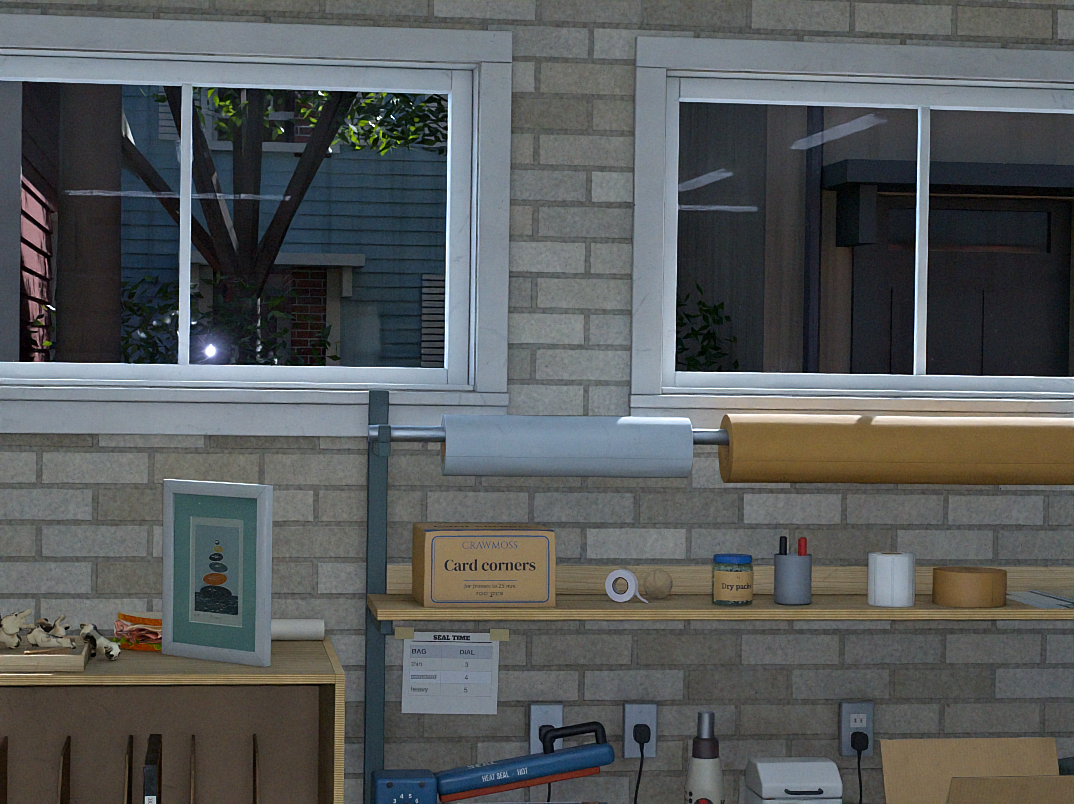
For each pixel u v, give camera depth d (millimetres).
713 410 5014
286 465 4903
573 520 4990
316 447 4911
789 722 5065
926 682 5106
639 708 4984
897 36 5069
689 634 5030
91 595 4852
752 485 5043
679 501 5021
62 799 4569
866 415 5061
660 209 4985
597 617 4651
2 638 4489
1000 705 5130
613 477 5000
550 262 4972
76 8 4824
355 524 4925
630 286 4997
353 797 4936
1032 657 5138
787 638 5060
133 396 4826
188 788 4863
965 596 4789
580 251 4981
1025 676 5137
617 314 4995
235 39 4851
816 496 5063
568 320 4980
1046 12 5114
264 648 4391
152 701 4850
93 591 4852
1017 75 5087
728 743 5047
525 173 4961
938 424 4872
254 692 4879
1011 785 4325
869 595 4810
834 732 5079
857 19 5055
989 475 4881
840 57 5031
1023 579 5073
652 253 4984
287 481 4904
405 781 4750
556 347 4978
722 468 4879
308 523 4911
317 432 4896
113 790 4842
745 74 5044
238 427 4873
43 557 4837
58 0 4819
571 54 4970
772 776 4842
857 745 5025
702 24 5008
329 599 4921
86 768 4833
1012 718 5135
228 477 4886
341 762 4320
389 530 4936
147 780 4335
